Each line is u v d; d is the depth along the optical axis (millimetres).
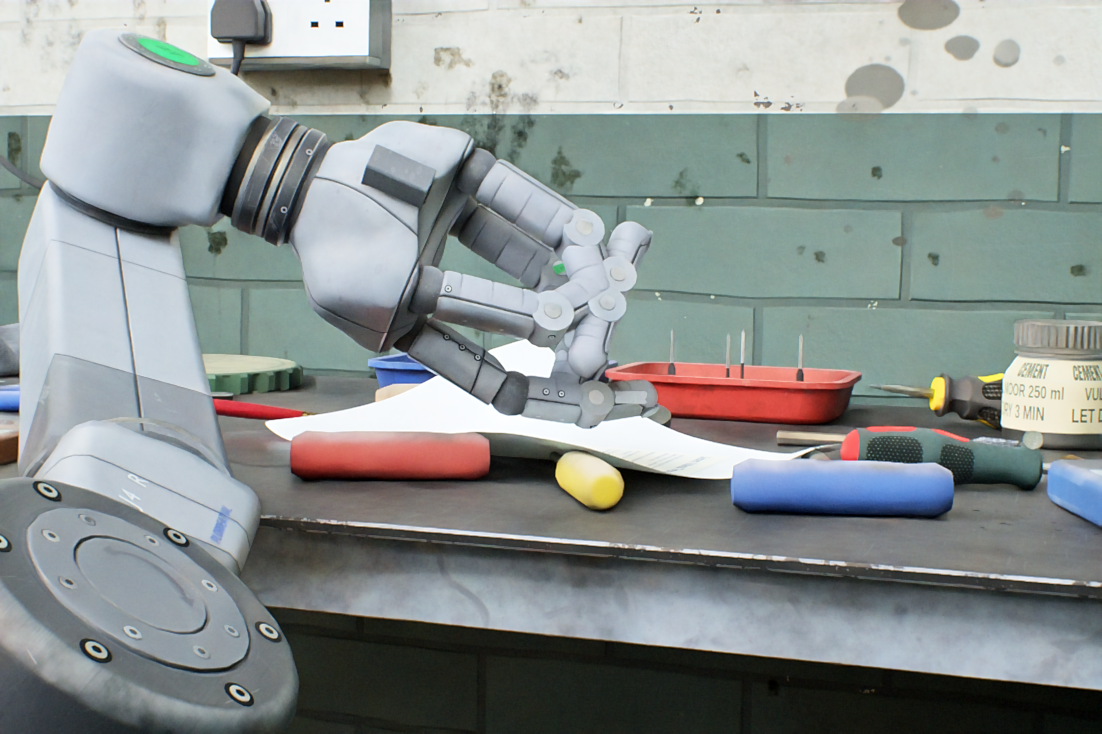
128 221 790
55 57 1476
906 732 1283
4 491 431
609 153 1322
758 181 1286
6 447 853
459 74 1357
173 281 753
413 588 724
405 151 793
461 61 1356
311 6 1343
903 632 658
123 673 389
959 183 1239
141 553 444
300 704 1448
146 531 458
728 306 1301
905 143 1249
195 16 1429
